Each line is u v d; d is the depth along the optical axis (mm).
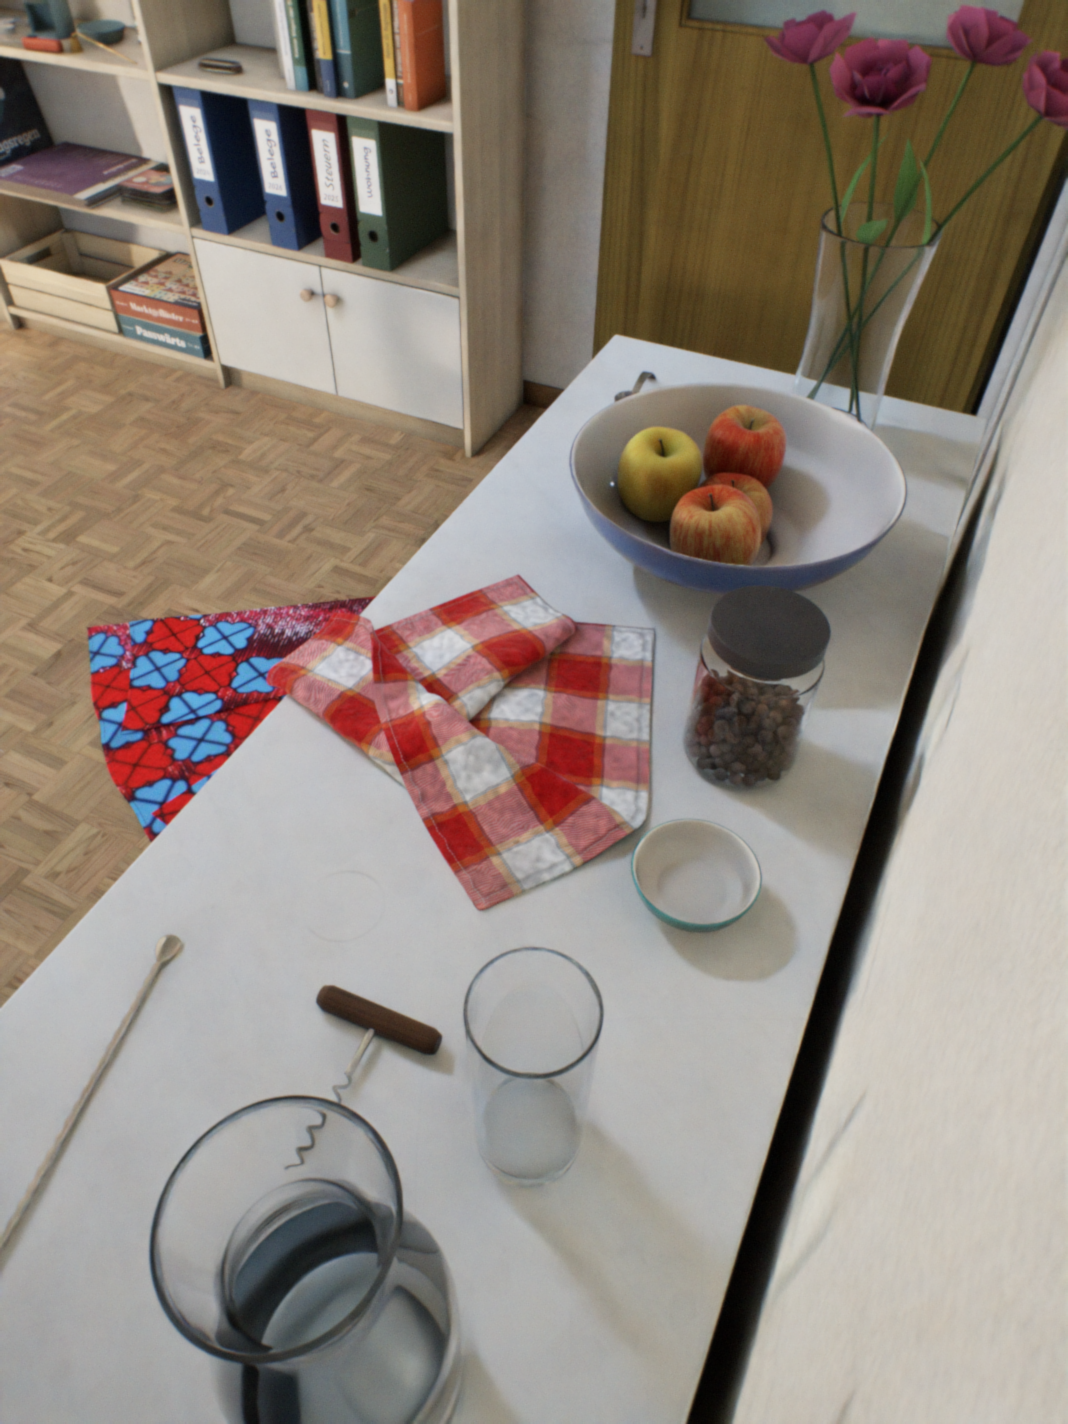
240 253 2469
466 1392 472
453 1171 542
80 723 1917
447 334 2357
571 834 691
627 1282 505
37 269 2842
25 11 2618
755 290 2169
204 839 693
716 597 881
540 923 650
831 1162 451
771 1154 775
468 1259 512
